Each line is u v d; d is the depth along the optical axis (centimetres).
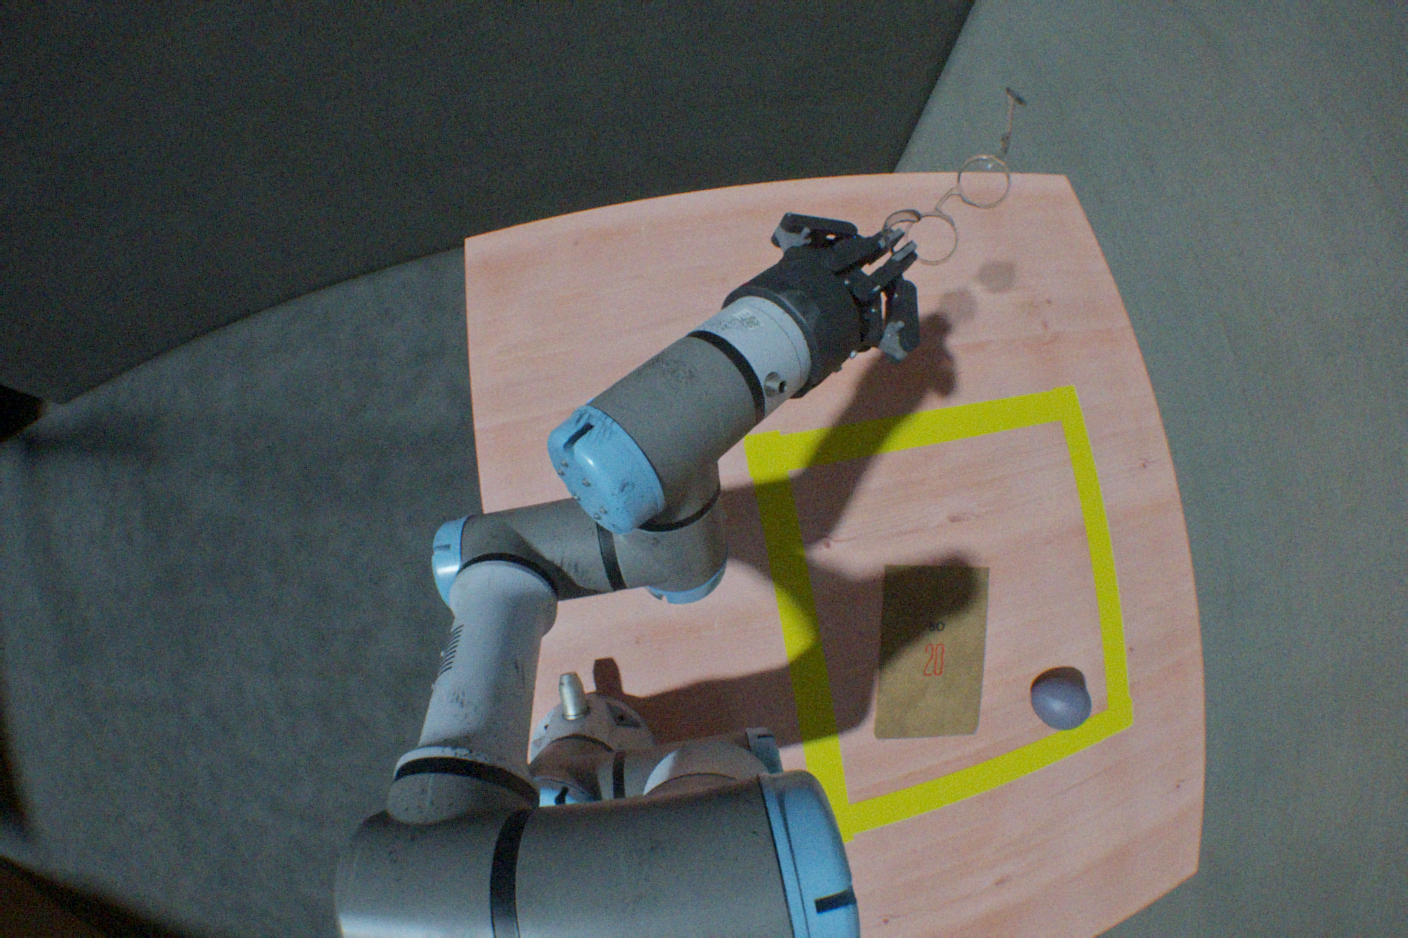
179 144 75.3
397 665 131.2
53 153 53.9
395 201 124.0
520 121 109.6
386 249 142.7
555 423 57.7
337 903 11.9
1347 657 35.8
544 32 86.3
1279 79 31.5
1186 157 52.8
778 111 121.0
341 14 66.5
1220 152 46.3
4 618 126.4
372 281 150.9
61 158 56.6
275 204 107.8
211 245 110.7
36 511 136.5
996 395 58.4
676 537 28.8
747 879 12.6
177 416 143.6
